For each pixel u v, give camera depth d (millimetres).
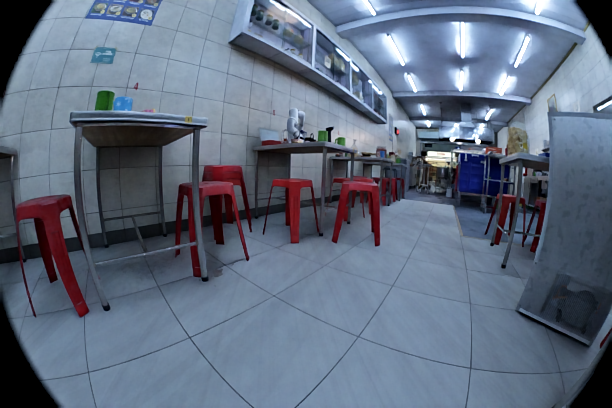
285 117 2353
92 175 848
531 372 210
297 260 1183
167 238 1312
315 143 1548
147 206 1246
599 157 186
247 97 1868
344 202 1481
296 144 1658
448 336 515
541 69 1888
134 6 672
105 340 319
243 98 1833
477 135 5345
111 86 823
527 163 893
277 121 2257
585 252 247
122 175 1051
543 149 2758
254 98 1940
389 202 3242
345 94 3096
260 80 1952
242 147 1932
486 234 1648
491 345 405
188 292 736
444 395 293
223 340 517
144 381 265
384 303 765
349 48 3414
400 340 543
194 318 588
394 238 1623
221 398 308
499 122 6029
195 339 490
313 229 1833
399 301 770
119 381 218
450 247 1371
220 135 1711
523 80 2677
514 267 896
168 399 248
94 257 766
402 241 1546
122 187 1062
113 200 1008
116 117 448
